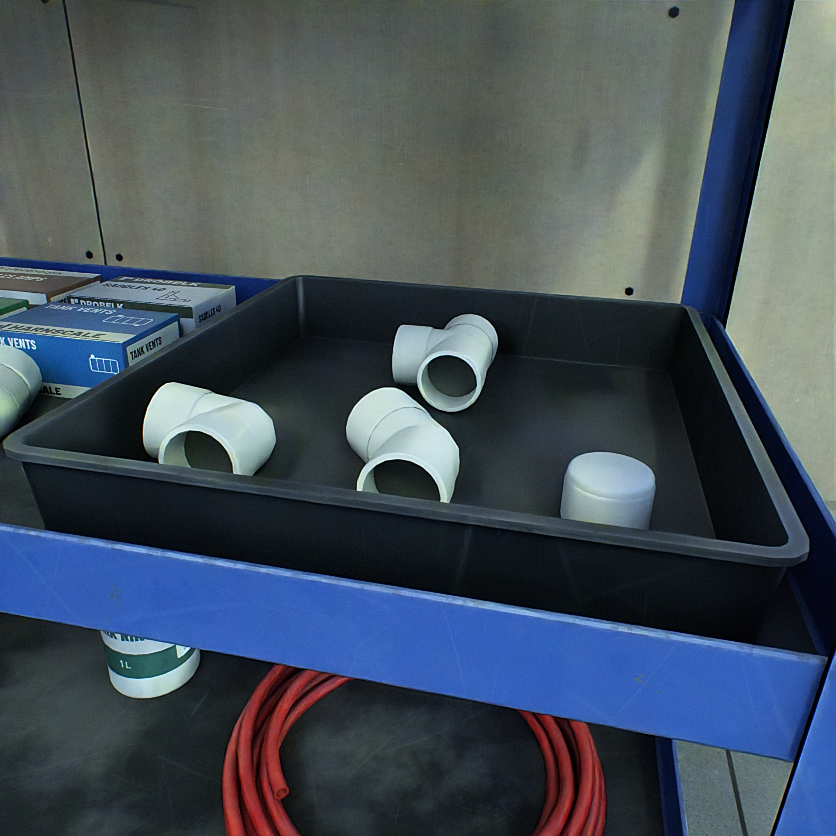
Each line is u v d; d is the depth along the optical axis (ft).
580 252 2.343
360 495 0.988
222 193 2.534
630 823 1.897
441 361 1.745
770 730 0.834
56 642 2.465
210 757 2.053
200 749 2.077
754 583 0.916
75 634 2.503
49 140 2.600
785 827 0.869
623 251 2.312
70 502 1.127
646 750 2.111
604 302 2.005
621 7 2.051
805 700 0.808
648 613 0.976
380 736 2.133
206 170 2.514
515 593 1.012
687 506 1.346
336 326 2.204
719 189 1.961
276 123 2.396
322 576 0.900
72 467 1.068
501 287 2.446
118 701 2.234
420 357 1.768
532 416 1.713
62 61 2.474
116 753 2.059
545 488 1.396
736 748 0.856
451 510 0.958
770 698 0.817
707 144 2.139
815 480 2.470
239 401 1.388
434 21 2.171
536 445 1.569
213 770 2.014
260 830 1.780
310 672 2.216
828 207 2.135
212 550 1.106
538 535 0.957
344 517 1.017
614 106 2.154
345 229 2.487
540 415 1.720
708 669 0.820
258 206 2.524
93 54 2.441
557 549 0.960
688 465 1.499
